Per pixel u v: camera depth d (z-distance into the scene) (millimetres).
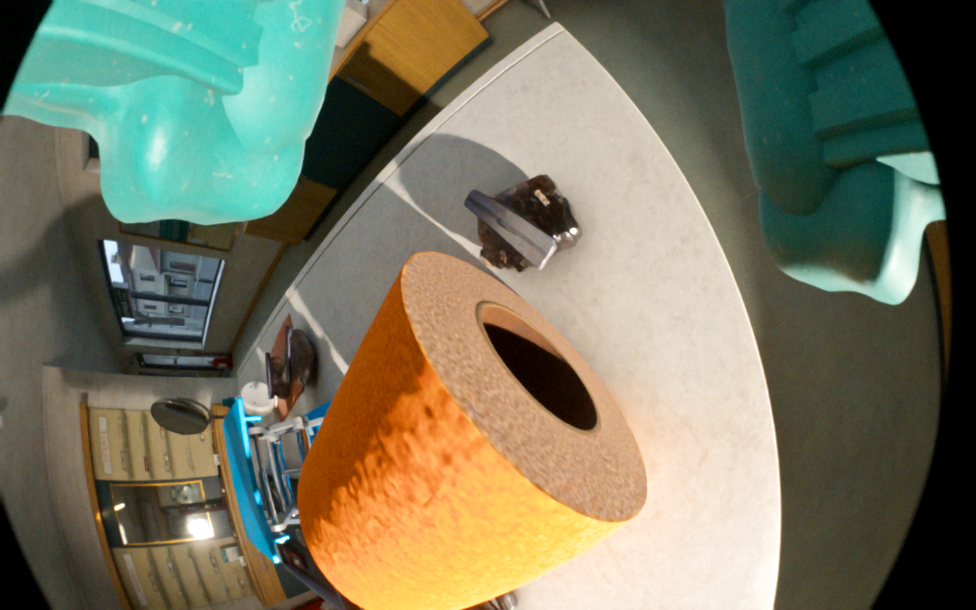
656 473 161
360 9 1018
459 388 81
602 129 201
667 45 783
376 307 347
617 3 900
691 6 667
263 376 616
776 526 89
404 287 106
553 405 171
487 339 119
